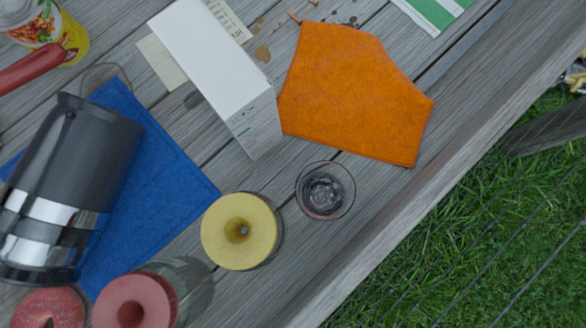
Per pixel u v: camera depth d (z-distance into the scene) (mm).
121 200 437
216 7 504
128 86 478
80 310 399
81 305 403
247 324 408
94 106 355
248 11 503
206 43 291
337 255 410
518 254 1165
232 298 414
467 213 1209
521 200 1172
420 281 1138
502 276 1164
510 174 1214
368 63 458
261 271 421
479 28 493
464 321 1131
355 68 463
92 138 354
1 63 487
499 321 1116
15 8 394
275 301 413
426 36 492
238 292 416
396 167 449
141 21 501
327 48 475
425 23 491
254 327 407
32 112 470
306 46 482
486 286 1127
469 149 341
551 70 359
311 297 322
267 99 302
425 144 456
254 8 504
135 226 430
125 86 472
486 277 1158
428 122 463
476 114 452
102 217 380
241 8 504
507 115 349
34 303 388
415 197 331
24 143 460
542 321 1134
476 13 499
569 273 1130
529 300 1119
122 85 473
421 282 1160
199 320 409
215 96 280
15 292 418
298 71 475
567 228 1192
